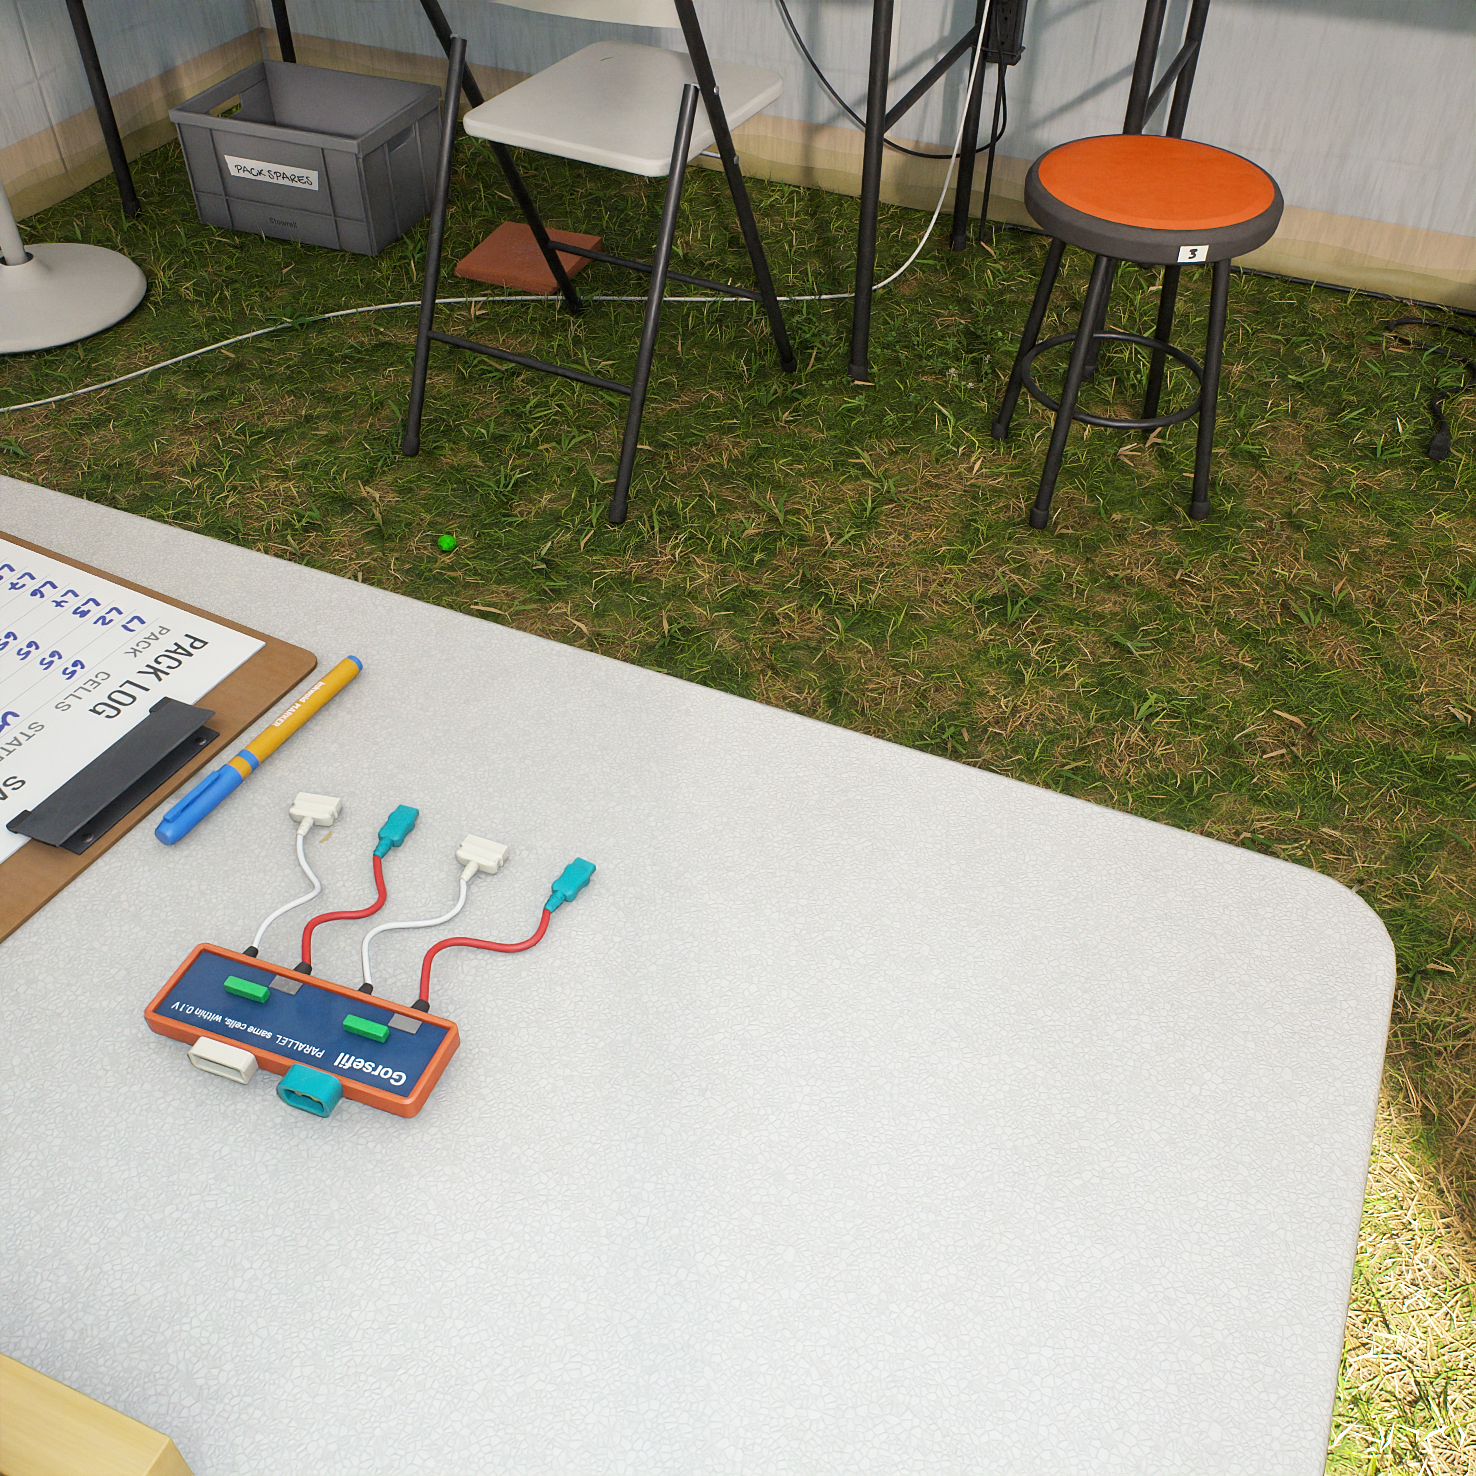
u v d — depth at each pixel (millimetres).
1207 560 2074
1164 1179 544
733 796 687
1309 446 2295
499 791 688
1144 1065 580
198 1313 503
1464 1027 1478
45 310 2502
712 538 2080
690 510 2153
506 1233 526
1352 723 1827
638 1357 494
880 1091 570
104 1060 578
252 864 653
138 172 3025
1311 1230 529
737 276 2705
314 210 2725
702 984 607
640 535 2084
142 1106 563
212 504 2149
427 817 675
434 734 716
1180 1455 472
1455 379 2452
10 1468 432
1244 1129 560
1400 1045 1477
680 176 1953
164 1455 438
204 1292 509
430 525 2120
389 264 2701
